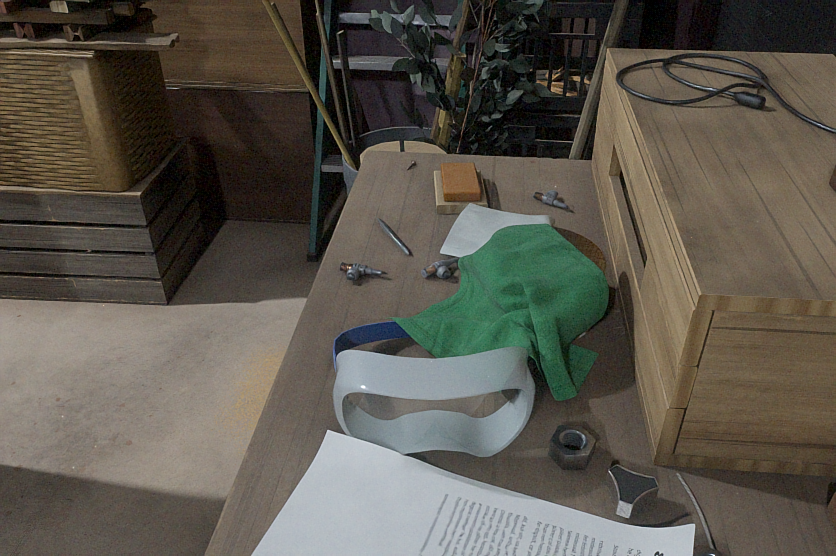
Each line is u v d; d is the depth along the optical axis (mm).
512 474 546
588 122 1804
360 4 2282
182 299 2159
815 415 510
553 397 613
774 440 527
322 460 555
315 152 2226
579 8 1722
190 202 2291
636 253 684
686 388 507
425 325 662
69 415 1771
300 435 578
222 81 2253
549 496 529
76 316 2093
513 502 524
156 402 1807
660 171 602
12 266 2089
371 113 2371
